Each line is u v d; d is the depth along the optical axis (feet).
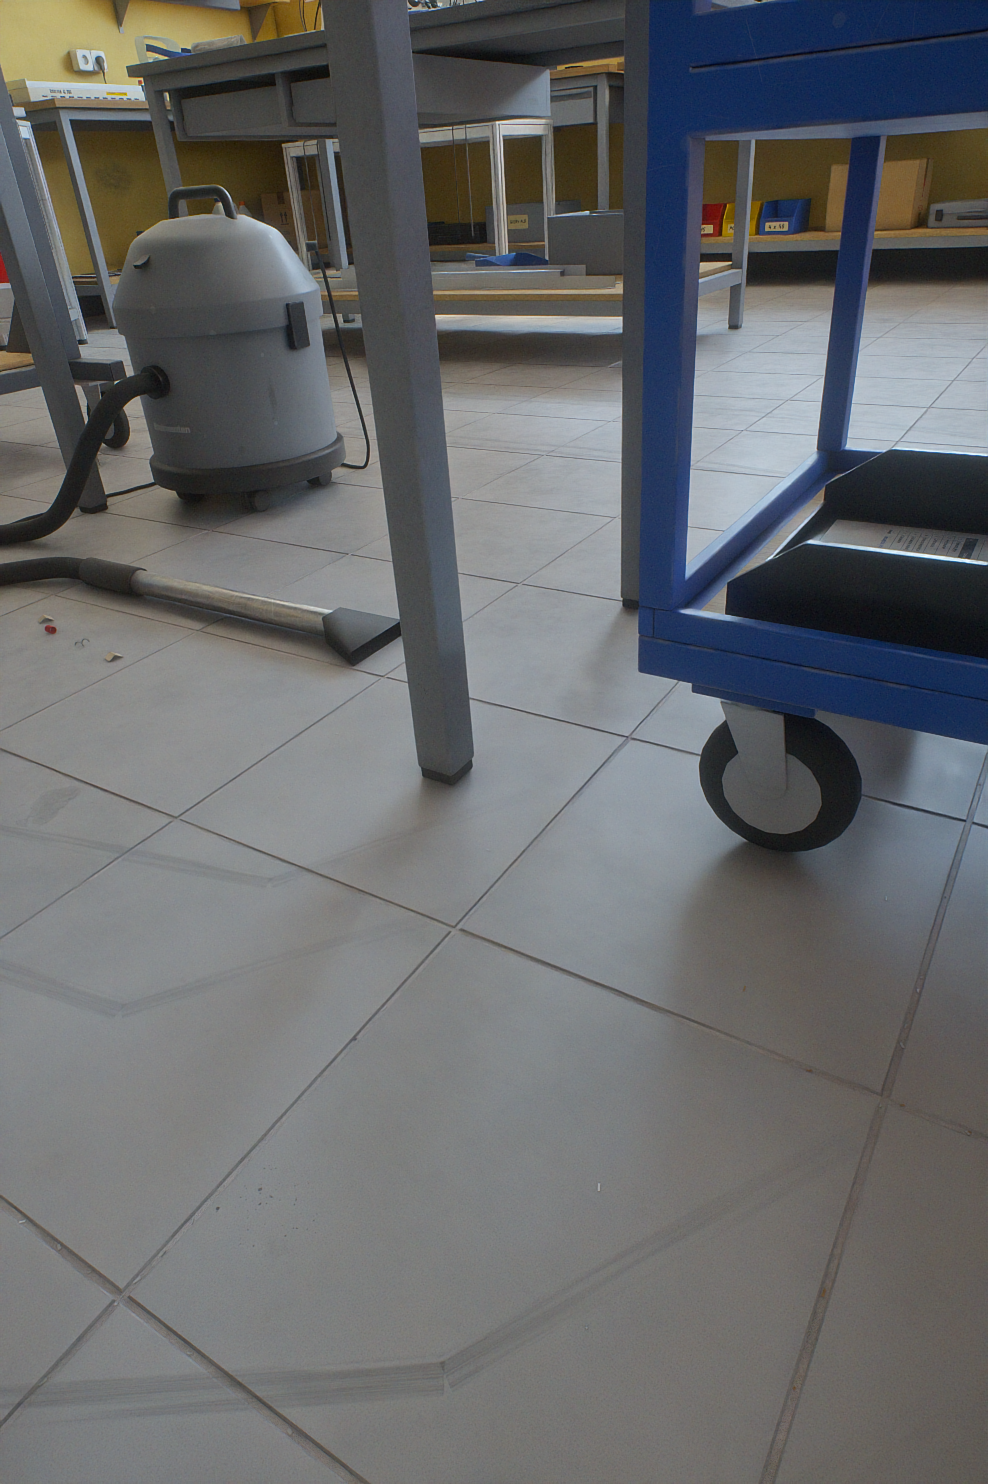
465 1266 1.560
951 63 1.356
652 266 1.714
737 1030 1.950
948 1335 1.425
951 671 1.775
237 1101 1.874
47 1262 1.611
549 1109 1.813
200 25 16.366
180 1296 1.546
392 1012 2.051
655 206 1.662
